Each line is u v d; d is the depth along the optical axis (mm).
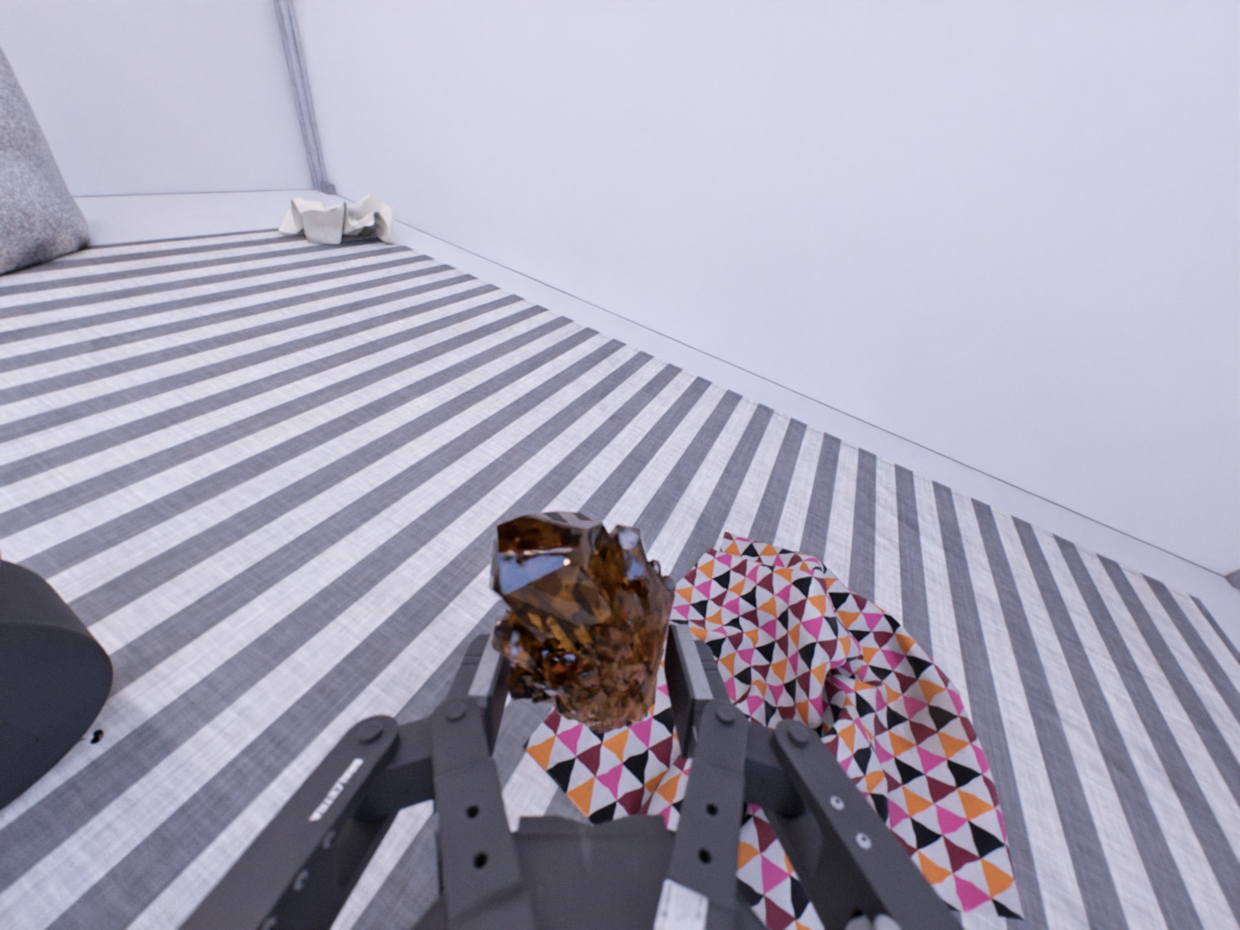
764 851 215
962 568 427
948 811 246
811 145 497
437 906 74
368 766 95
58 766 189
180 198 682
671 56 514
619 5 511
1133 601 448
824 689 281
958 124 437
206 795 193
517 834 86
